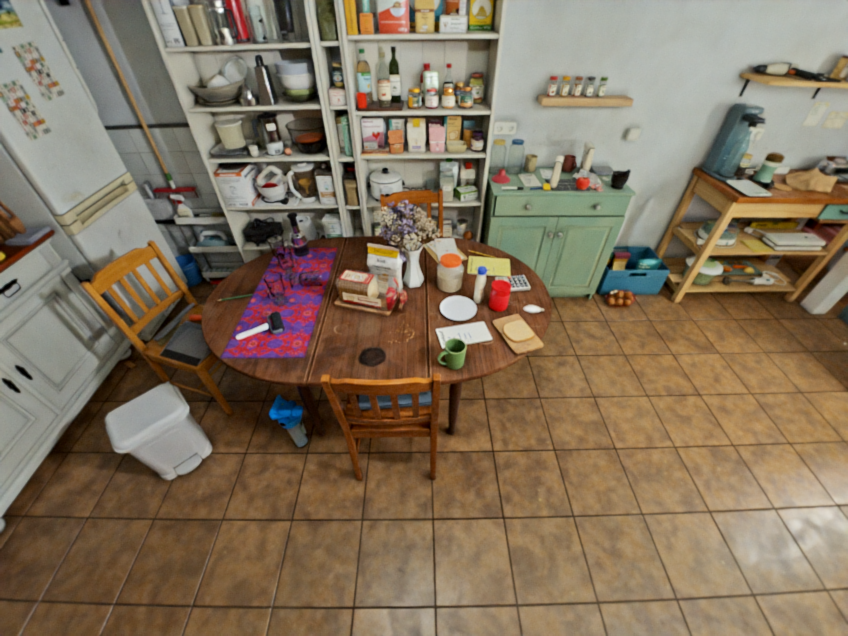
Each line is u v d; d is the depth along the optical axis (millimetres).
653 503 1692
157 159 2432
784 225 2688
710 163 2394
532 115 2283
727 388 2174
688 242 2609
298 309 1604
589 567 1506
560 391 2172
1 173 1655
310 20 1711
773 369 2277
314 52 1800
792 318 2631
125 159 2426
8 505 1606
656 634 1338
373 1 1870
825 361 2321
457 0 1763
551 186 2226
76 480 1778
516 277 1734
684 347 2425
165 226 2783
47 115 1728
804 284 2651
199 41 1918
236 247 2750
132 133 2313
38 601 1410
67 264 1934
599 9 1916
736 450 1881
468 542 1583
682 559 1520
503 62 2086
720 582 1454
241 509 1686
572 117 2292
